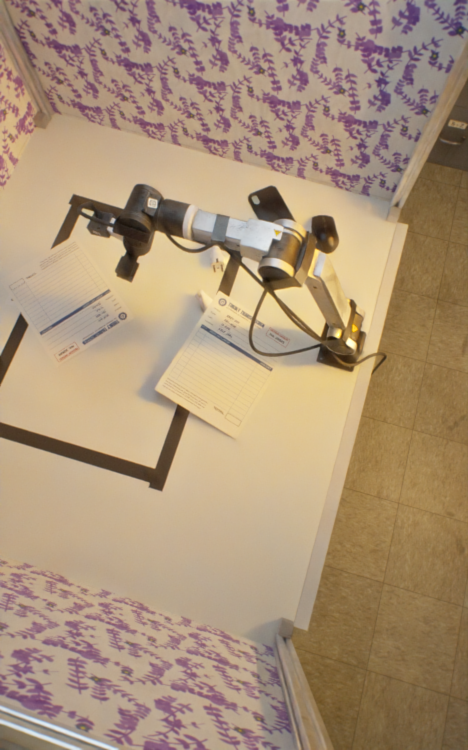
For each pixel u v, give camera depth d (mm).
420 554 1910
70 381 1153
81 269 1231
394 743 1735
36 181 1303
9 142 1265
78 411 1134
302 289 1223
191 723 536
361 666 1801
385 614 1850
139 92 1199
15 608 729
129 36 1058
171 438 1118
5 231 1261
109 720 484
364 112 1058
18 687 491
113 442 1115
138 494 1084
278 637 963
